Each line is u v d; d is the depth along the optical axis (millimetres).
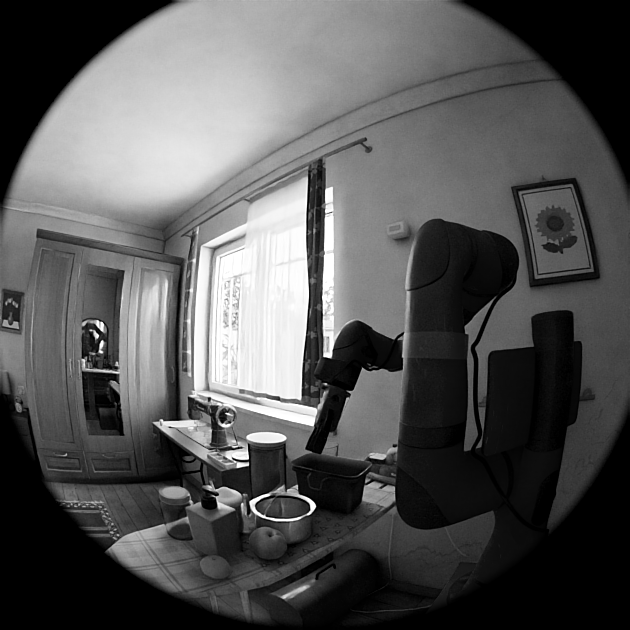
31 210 1798
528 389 371
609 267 652
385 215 1324
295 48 966
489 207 1007
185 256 2667
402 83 1163
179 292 2655
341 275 1448
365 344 766
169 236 3040
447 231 421
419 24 755
